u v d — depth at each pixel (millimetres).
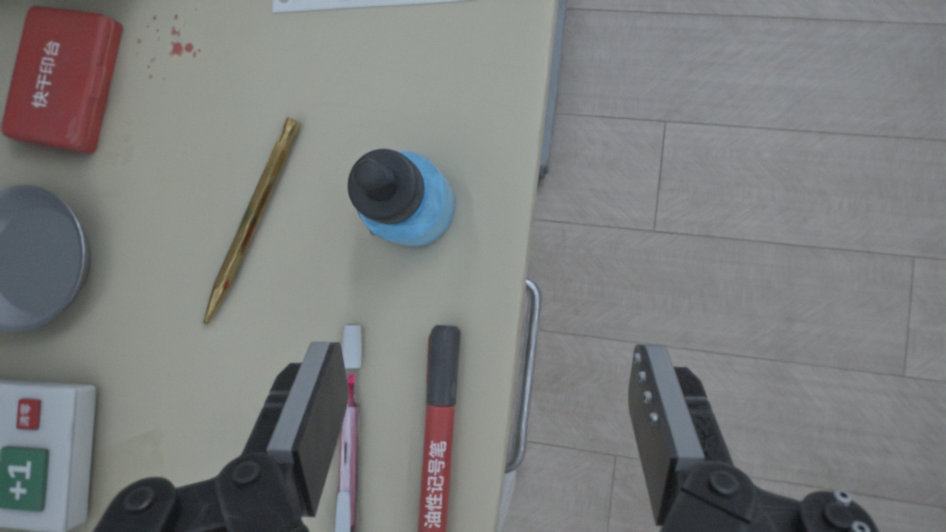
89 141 400
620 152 1105
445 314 363
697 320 1064
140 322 393
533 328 423
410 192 300
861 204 1036
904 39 1044
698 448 124
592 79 1123
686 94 1094
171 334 389
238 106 394
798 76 1067
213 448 379
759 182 1064
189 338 387
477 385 357
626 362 1077
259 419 139
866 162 1039
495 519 350
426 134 372
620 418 1072
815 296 1037
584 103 1122
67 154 411
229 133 393
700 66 1094
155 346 390
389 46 380
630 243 1091
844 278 1032
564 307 1101
